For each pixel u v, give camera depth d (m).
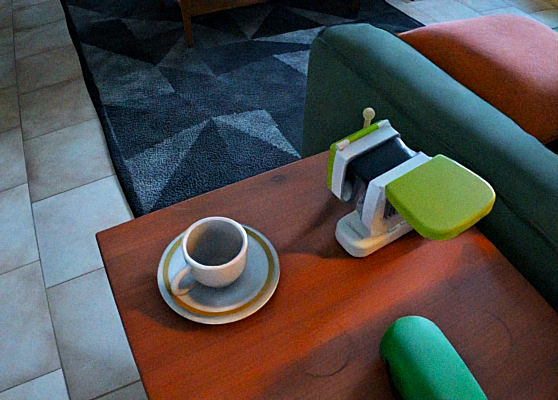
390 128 0.439
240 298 0.408
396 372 0.341
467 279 0.435
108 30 1.970
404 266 0.445
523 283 0.431
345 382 0.363
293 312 0.408
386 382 0.363
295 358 0.378
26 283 1.050
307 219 0.485
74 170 1.329
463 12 2.213
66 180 1.299
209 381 0.362
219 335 0.391
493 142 0.532
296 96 1.600
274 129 1.467
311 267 0.443
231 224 0.407
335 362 0.376
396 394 0.332
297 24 2.011
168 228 0.473
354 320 0.403
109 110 1.532
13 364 0.905
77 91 1.627
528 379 0.362
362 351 0.383
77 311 1.005
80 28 1.994
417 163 0.404
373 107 0.648
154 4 2.167
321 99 0.772
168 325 0.396
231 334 0.392
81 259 1.106
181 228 0.473
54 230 1.168
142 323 0.396
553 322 0.400
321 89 0.761
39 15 2.134
